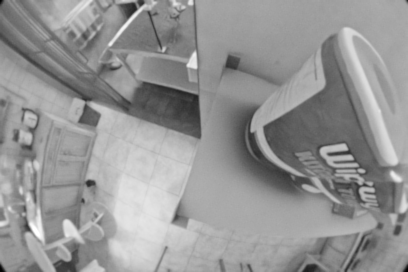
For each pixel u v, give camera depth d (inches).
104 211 57.90
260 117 7.11
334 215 8.84
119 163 63.79
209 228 58.69
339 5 2.80
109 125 67.37
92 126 67.18
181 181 62.87
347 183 3.75
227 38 8.93
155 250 55.49
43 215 28.36
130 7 67.07
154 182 62.54
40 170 30.01
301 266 47.90
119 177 62.47
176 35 40.60
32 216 27.52
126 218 58.49
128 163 63.91
